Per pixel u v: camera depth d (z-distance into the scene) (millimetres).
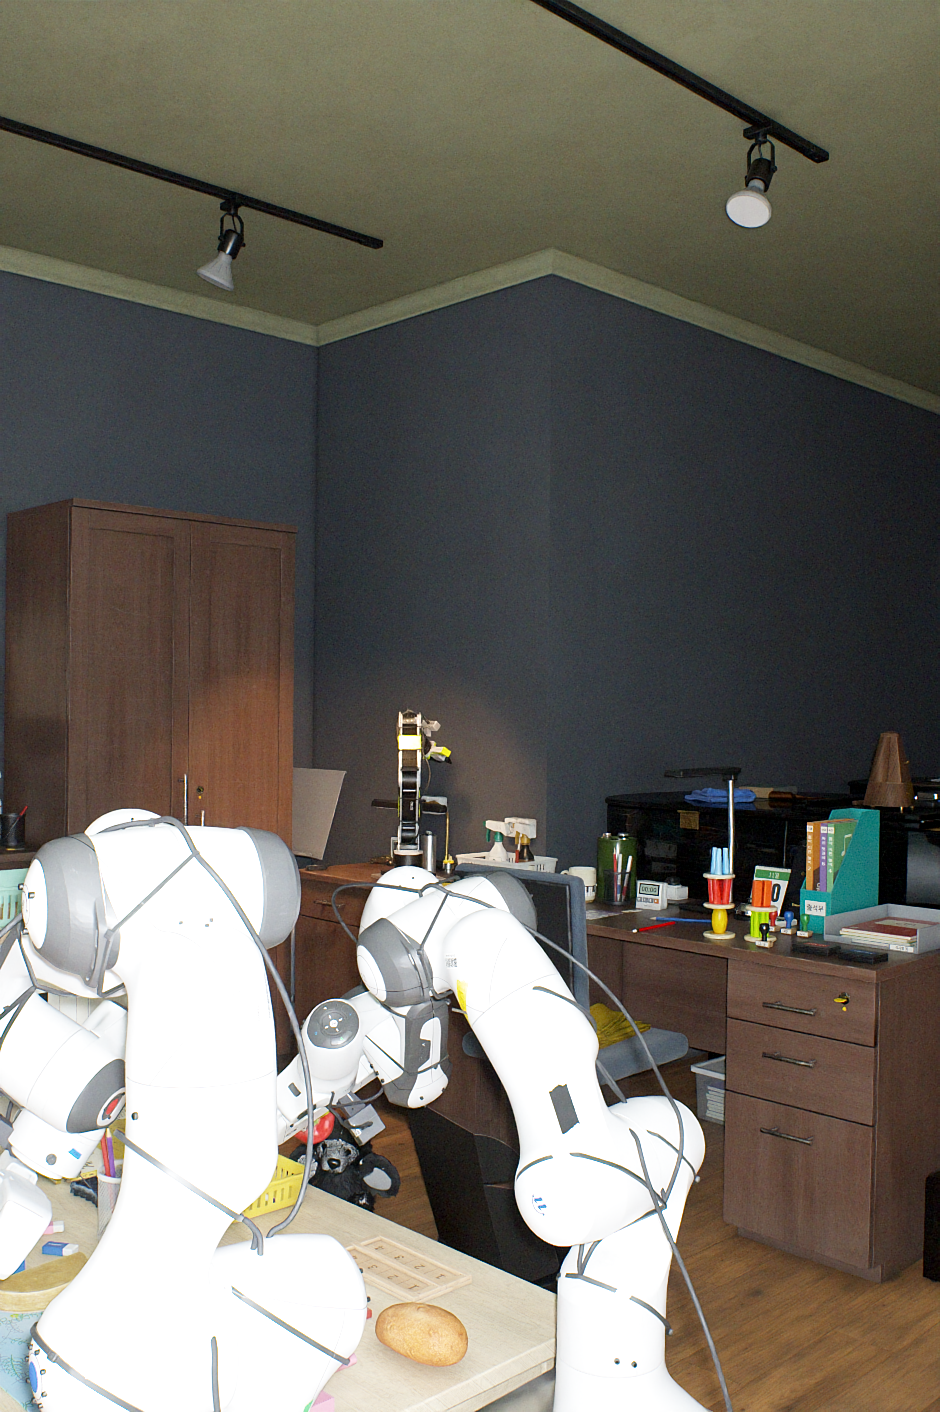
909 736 6083
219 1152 904
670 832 4098
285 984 4573
